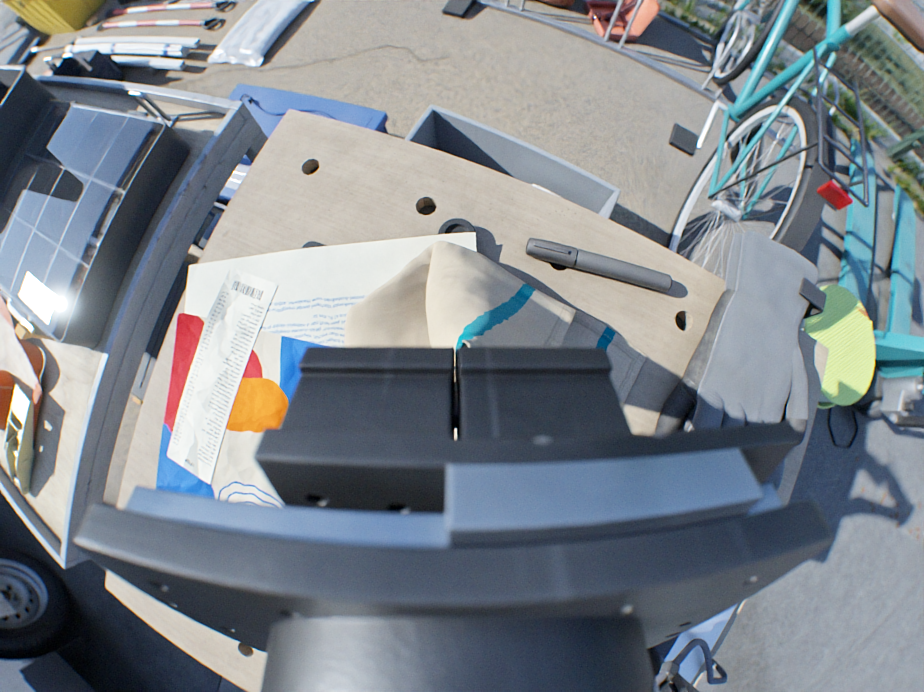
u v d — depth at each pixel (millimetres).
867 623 1026
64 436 300
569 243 330
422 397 56
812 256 1187
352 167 334
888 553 1063
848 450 1111
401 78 1222
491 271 282
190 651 281
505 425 53
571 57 1248
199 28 1266
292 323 315
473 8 1272
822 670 1004
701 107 1241
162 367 312
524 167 1060
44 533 275
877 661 996
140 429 305
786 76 633
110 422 318
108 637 969
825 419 1122
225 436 303
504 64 1236
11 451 275
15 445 280
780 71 1296
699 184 1051
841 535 1075
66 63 1035
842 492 1093
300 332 314
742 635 1034
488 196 333
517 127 1204
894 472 1103
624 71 1248
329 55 1234
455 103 1211
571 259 312
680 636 283
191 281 320
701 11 1321
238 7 1279
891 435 1120
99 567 1007
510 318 218
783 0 681
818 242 1195
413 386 58
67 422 302
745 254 285
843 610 1037
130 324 312
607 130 1212
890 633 1014
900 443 1117
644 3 1129
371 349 61
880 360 1008
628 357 319
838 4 426
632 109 1227
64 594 927
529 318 251
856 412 1127
